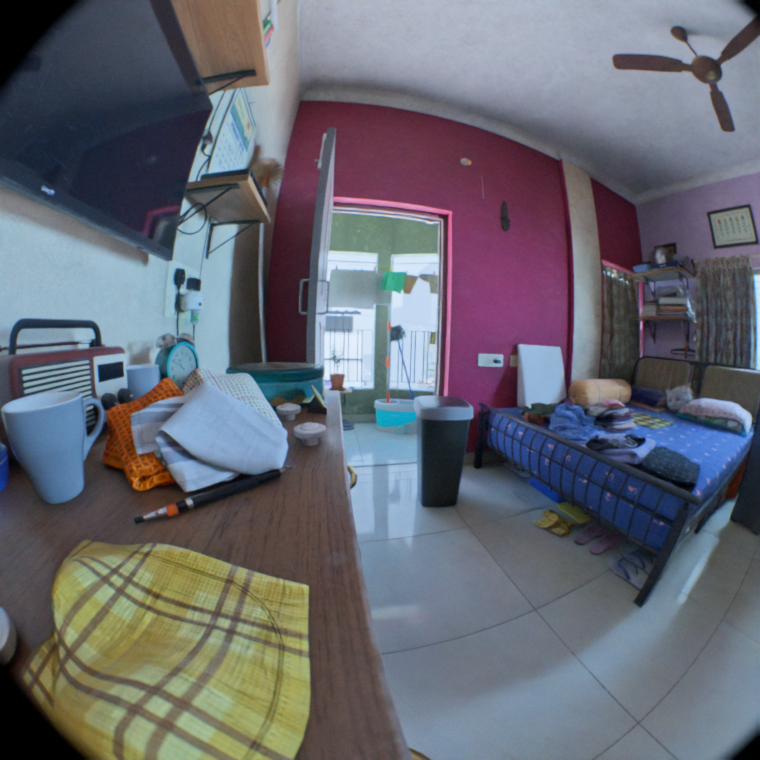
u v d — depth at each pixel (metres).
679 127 0.973
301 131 1.459
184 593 0.074
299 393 0.439
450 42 0.951
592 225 2.129
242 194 0.560
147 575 0.071
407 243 2.944
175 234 0.417
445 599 0.835
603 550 0.960
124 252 0.328
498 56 1.016
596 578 0.817
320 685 0.056
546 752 0.193
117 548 0.077
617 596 0.685
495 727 0.313
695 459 0.845
